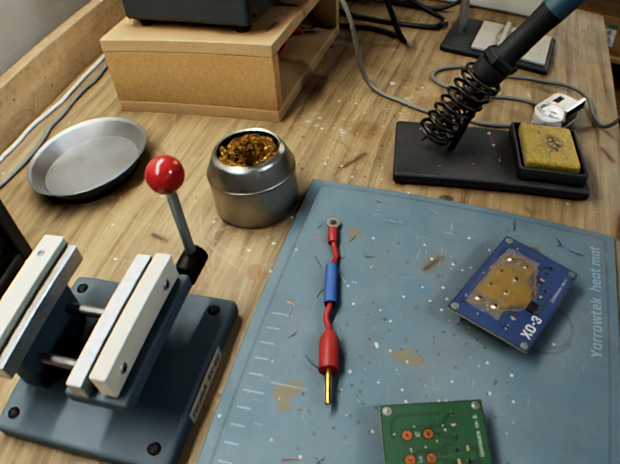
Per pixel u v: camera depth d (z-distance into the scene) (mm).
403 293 370
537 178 422
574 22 623
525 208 426
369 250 386
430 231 400
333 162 434
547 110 472
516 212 423
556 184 428
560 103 482
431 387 338
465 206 416
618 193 450
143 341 272
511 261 375
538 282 369
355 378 336
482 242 399
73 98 459
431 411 316
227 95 435
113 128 422
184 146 434
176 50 396
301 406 324
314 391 329
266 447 310
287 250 380
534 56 536
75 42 463
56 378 305
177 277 295
